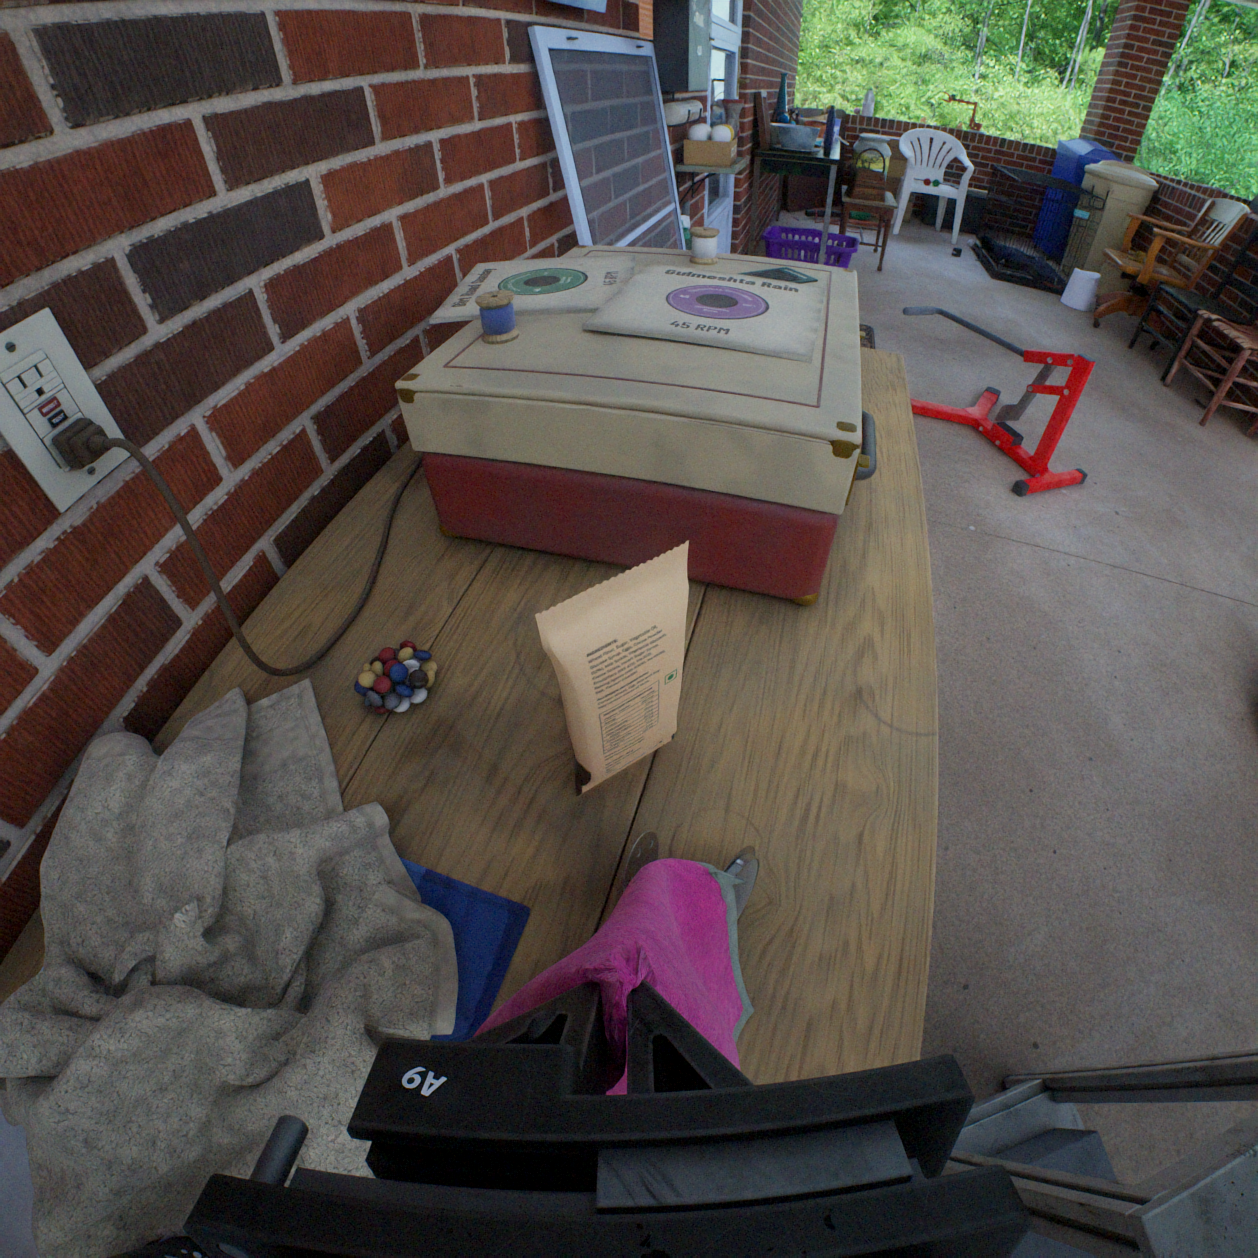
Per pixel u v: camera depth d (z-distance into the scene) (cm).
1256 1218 21.2
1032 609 143.4
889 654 43.8
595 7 71.0
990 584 149.8
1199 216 242.6
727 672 43.4
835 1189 5.5
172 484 39.4
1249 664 127.0
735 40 190.5
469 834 35.9
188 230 33.8
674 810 36.6
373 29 41.4
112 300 30.3
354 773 39.1
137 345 33.4
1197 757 110.8
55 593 31.8
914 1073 6.6
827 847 34.4
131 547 37.1
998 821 106.8
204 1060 22.9
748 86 222.4
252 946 28.3
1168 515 170.6
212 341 39.1
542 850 35.2
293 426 50.8
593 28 80.0
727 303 47.4
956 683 129.3
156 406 36.1
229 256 37.9
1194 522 168.2
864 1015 27.9
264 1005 26.2
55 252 25.7
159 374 35.6
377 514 57.5
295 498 53.2
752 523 41.7
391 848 34.8
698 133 136.3
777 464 37.4
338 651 46.0
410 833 36.0
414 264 60.4
